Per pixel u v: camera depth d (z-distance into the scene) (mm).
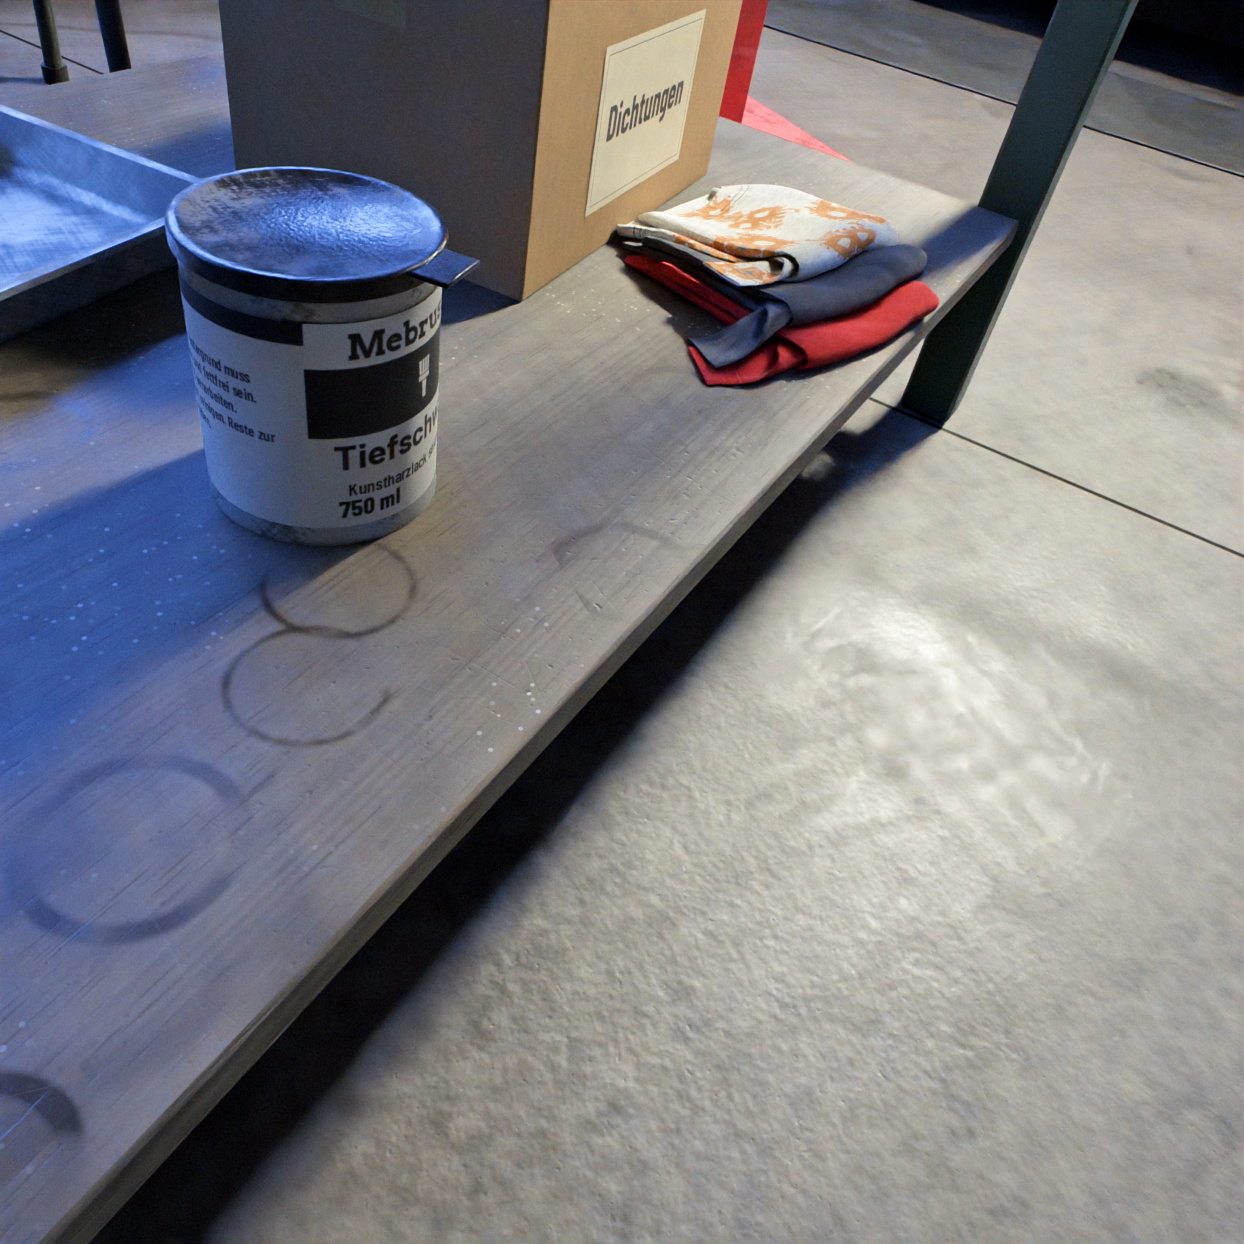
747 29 1269
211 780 345
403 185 614
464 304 613
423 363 411
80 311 544
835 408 588
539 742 392
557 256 643
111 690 366
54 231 599
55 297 521
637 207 727
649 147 701
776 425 565
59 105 740
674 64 682
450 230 618
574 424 536
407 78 573
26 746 344
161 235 565
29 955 293
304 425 396
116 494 443
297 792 346
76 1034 279
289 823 337
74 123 721
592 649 417
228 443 412
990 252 804
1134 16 2733
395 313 382
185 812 334
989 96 1916
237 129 646
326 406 392
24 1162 256
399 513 449
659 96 681
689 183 803
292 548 434
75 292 531
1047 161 831
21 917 301
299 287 356
